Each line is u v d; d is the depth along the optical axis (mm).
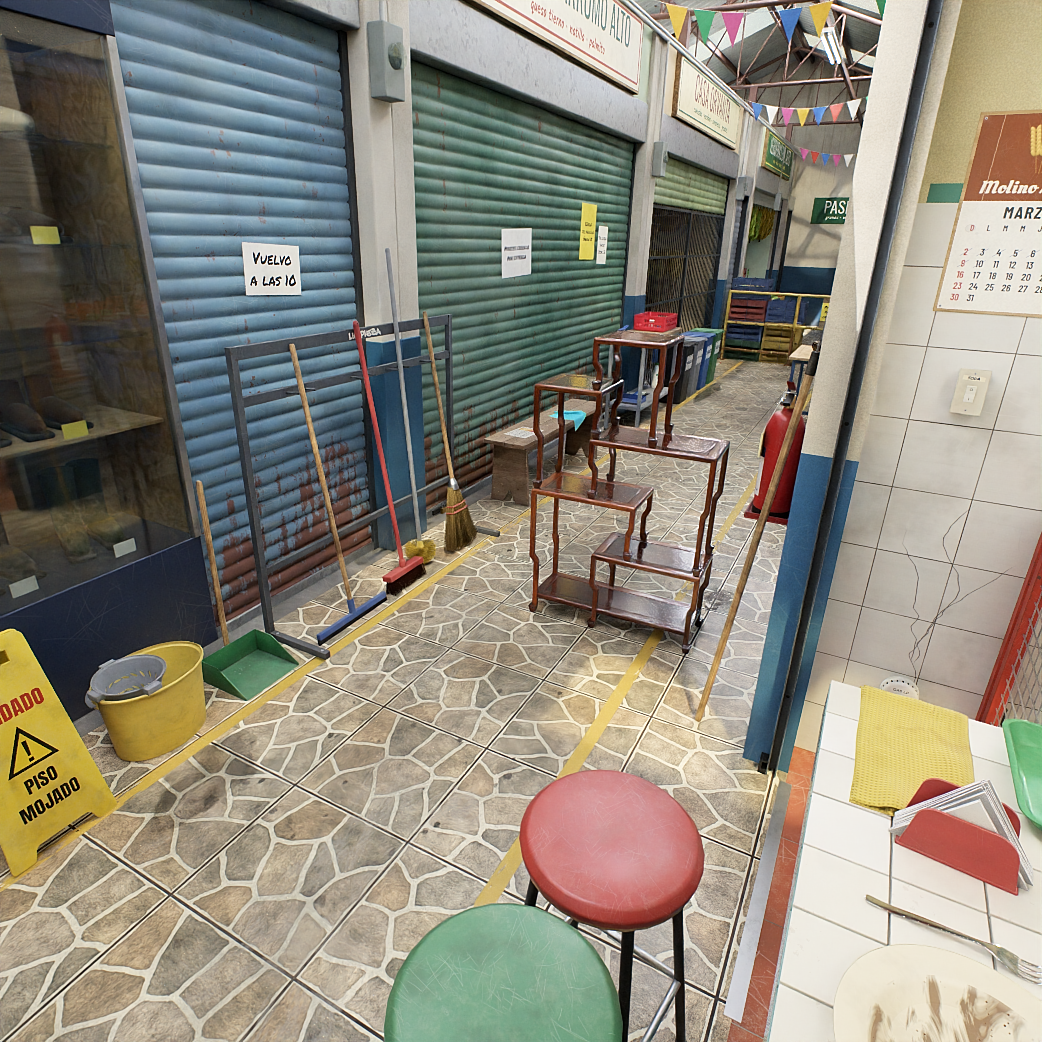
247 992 1559
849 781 937
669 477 5030
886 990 657
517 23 3770
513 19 3728
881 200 1607
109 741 2316
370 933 1699
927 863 814
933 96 1498
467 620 3099
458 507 3733
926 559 1961
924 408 1837
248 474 2637
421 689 2621
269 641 2791
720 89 7507
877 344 1711
